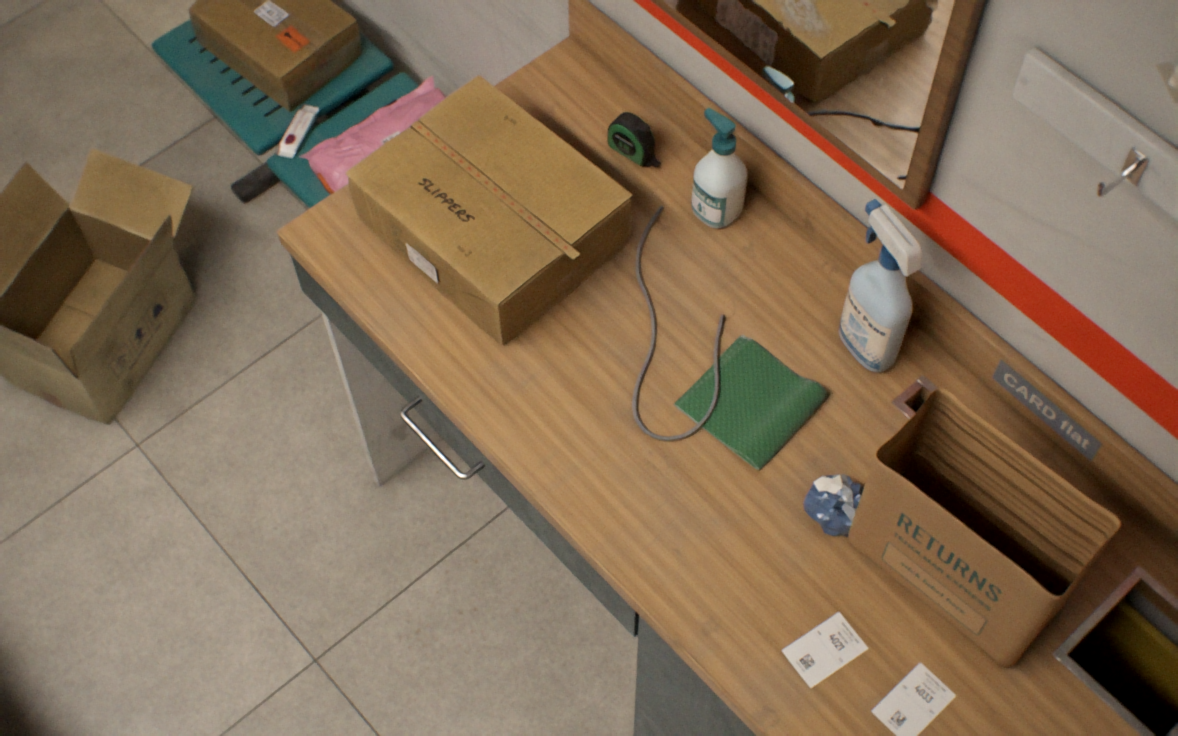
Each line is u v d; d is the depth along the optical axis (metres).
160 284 2.943
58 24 3.510
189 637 2.726
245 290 3.115
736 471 1.932
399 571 2.790
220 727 2.640
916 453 1.860
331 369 3.015
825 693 1.780
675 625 1.826
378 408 2.666
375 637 2.724
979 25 1.603
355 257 2.109
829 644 1.811
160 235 2.822
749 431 1.950
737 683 1.788
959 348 1.991
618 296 2.072
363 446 2.759
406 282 2.087
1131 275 1.657
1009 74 1.613
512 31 2.512
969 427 1.728
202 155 3.300
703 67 2.104
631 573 1.862
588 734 2.629
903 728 1.756
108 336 2.824
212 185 3.257
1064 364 1.860
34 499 2.872
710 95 2.136
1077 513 1.681
